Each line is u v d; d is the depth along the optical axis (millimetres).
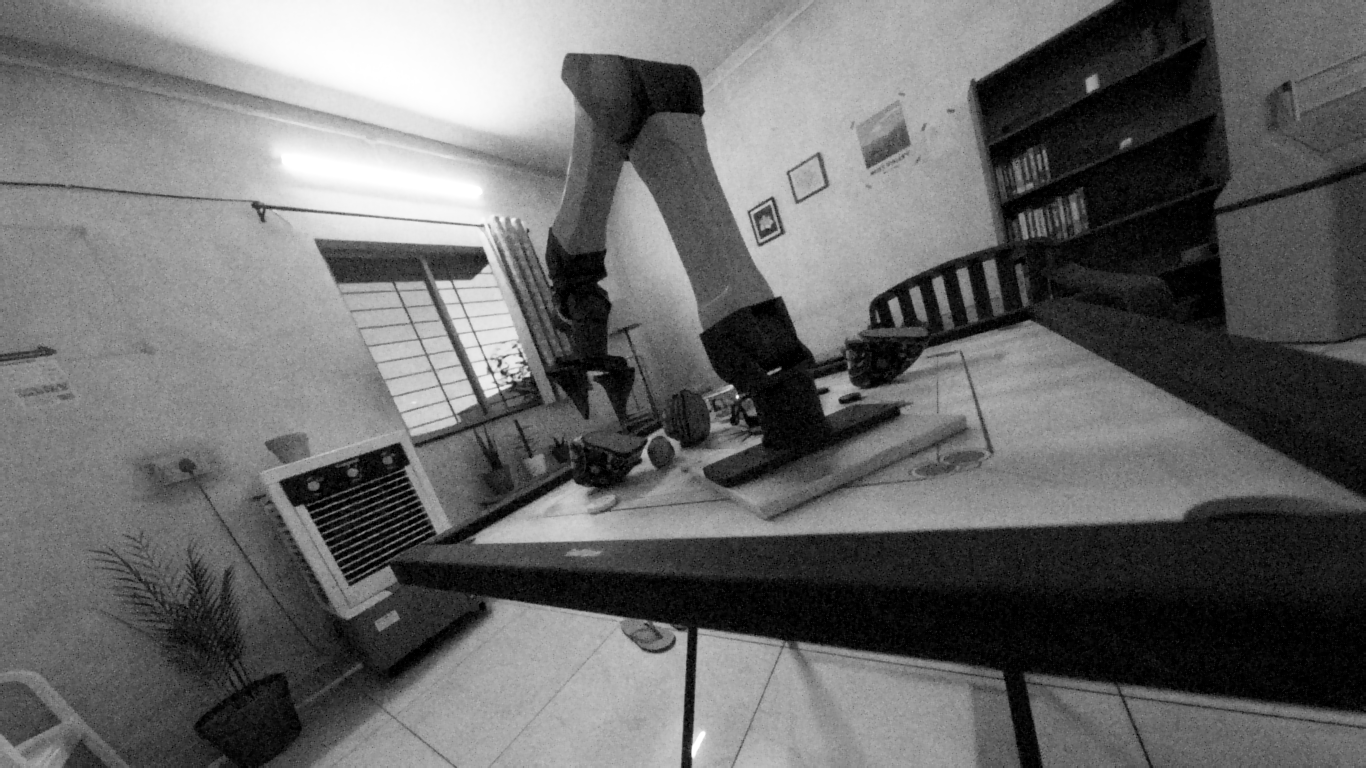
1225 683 114
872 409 406
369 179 2309
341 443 1989
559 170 3532
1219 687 115
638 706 1031
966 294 2633
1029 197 2306
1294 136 1406
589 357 585
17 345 1330
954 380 484
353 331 2115
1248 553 118
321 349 1993
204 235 1736
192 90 1783
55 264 1418
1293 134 1410
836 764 727
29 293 1365
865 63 2511
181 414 1595
